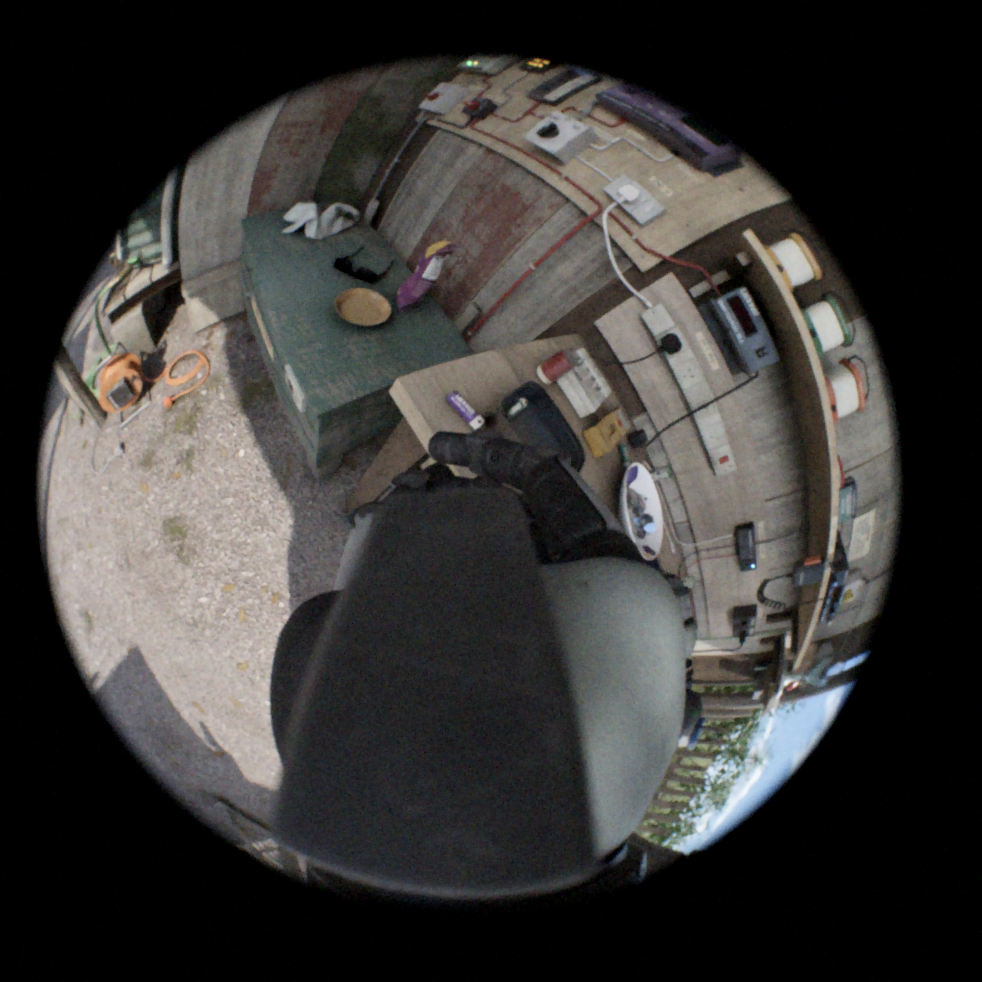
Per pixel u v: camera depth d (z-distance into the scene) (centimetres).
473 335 82.3
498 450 10.5
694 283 32.8
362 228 63.1
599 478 44.2
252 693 59.5
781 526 38.0
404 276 66.7
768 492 39.6
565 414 43.2
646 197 23.5
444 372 31.4
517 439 30.1
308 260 49.8
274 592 79.4
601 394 47.1
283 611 79.2
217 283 58.4
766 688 35.0
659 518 47.2
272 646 72.2
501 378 36.6
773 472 37.0
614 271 44.1
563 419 36.5
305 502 94.9
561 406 43.1
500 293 67.2
